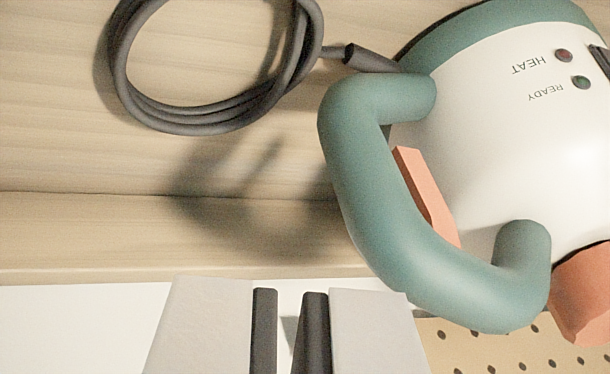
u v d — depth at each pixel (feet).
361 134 1.173
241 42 1.349
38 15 1.187
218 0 1.267
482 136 1.320
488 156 1.303
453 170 1.345
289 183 1.693
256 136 1.545
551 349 1.758
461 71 1.383
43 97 1.310
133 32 1.187
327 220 1.742
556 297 1.332
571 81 1.326
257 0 1.291
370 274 1.740
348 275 1.714
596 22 1.592
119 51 1.209
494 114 1.321
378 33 1.432
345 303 0.215
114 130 1.417
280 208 1.705
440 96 1.393
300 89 1.482
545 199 1.281
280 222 1.680
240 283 0.216
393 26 1.429
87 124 1.386
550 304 1.367
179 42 1.309
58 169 1.449
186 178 1.578
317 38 1.299
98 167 1.477
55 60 1.260
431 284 1.082
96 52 1.273
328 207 1.768
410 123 1.442
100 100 1.353
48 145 1.396
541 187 1.275
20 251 1.382
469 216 1.325
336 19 1.375
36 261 1.383
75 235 1.449
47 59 1.254
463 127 1.346
